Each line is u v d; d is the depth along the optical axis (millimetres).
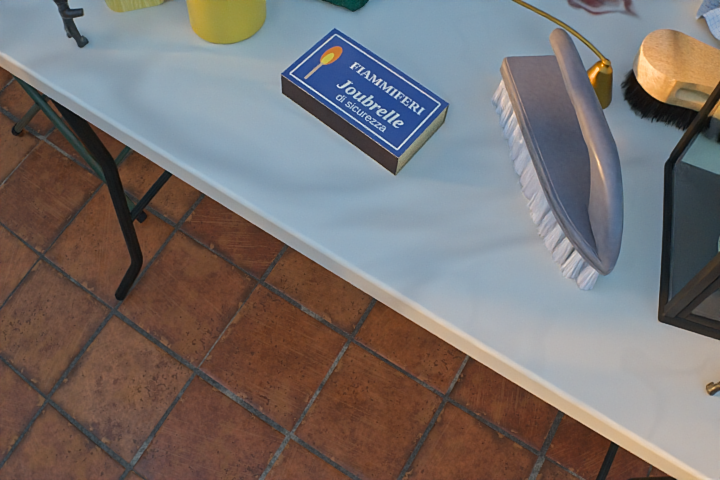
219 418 1134
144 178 1350
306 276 1267
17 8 556
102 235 1285
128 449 1099
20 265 1246
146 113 503
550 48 556
